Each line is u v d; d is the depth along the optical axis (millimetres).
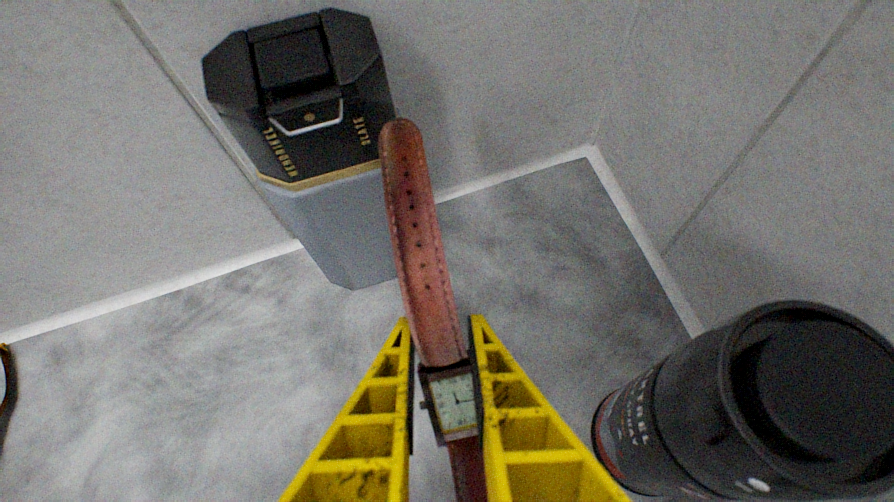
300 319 288
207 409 269
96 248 252
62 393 277
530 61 240
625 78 262
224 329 287
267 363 278
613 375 266
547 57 242
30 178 202
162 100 191
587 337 275
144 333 289
